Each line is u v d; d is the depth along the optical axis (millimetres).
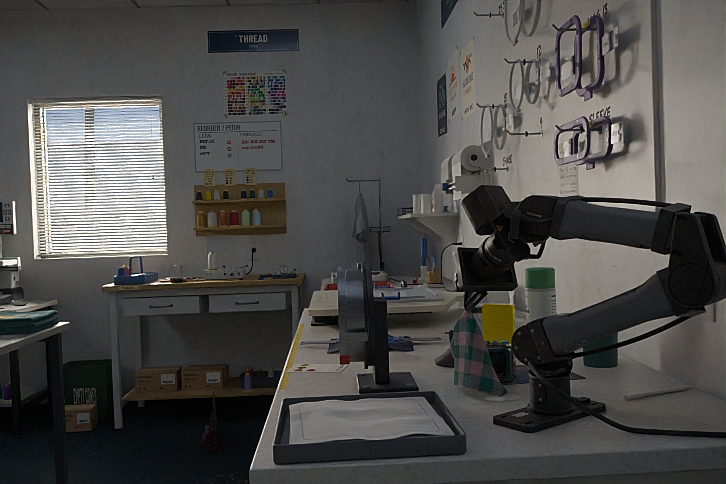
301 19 4837
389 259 4903
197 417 4583
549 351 1056
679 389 1214
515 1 2305
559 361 1086
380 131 4879
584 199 1072
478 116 2994
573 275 1878
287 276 4348
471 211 1140
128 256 4824
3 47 4754
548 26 1974
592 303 1746
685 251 905
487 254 1137
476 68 2999
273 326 4879
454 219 3637
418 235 4908
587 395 1215
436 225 3633
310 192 4868
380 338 1319
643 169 1408
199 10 4805
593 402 1127
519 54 2281
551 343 1052
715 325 1183
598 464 918
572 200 1042
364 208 4375
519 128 2314
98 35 4780
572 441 966
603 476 957
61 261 4804
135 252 4857
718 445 927
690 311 927
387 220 4896
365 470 904
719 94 1146
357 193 4882
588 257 1763
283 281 4271
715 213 1171
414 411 1070
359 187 4557
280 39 4831
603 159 1559
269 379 4473
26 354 4809
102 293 4822
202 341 4860
